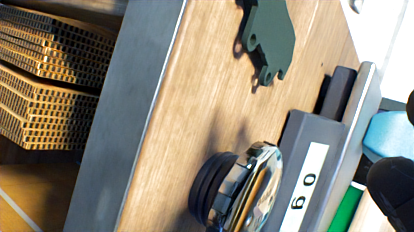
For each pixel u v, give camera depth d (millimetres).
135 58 138
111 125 142
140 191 138
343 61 419
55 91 317
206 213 171
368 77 308
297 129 270
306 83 301
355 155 440
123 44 143
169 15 130
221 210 147
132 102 136
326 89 352
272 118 251
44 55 301
